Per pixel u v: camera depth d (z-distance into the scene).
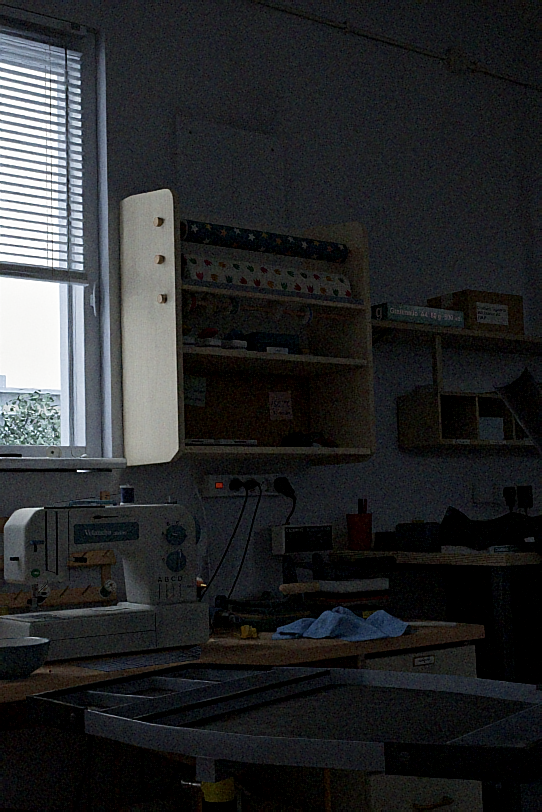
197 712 1.557
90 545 2.165
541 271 3.712
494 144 3.628
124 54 2.807
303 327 3.056
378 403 3.216
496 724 1.356
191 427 2.807
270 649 2.197
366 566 2.632
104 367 2.724
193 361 2.675
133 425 2.659
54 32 2.745
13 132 2.647
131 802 2.625
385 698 1.680
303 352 2.943
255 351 2.648
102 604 2.619
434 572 3.287
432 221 3.421
